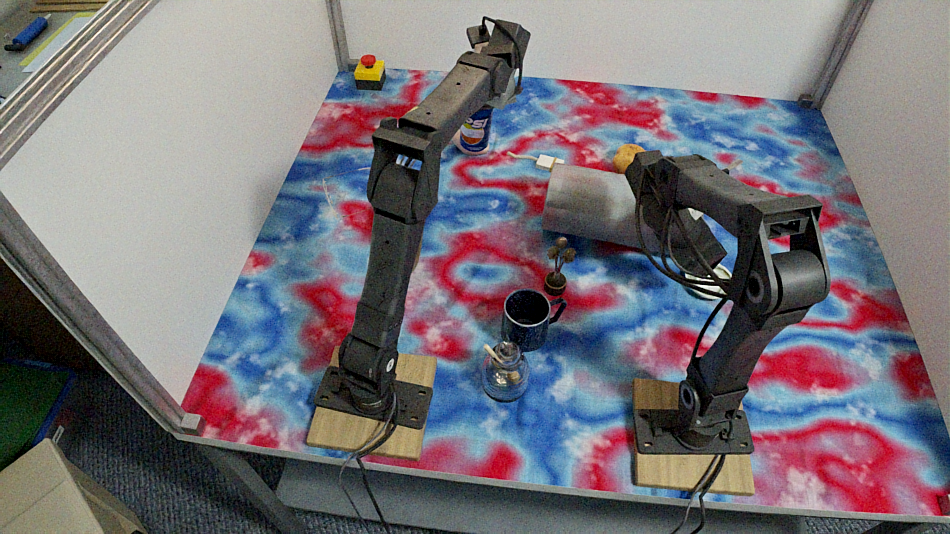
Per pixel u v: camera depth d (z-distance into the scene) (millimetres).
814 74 1449
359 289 1134
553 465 908
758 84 1500
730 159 1366
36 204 630
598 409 967
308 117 1439
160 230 880
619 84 1565
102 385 1863
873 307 1087
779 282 604
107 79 724
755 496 866
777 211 595
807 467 892
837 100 1406
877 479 873
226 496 1635
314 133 1445
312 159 1381
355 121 1472
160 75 835
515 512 1383
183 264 953
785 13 1340
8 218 565
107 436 1748
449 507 1393
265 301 1118
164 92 850
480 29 975
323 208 1276
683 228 783
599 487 884
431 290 1130
